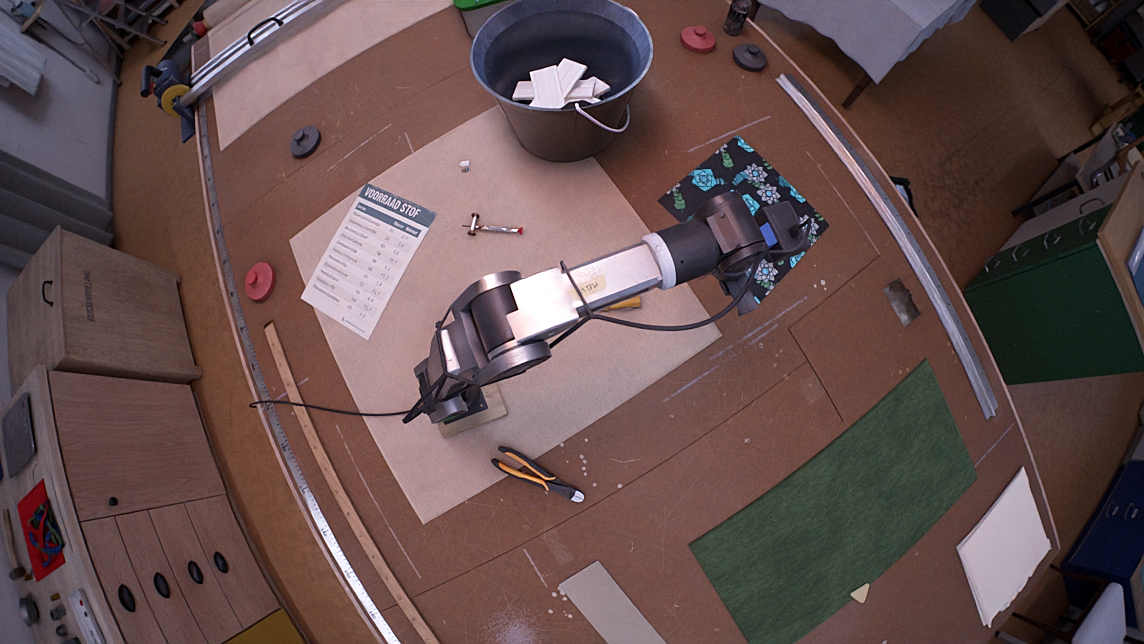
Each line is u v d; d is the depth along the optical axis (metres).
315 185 0.857
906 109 1.945
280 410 0.765
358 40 0.941
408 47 0.929
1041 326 1.280
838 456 0.746
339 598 1.493
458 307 0.424
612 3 0.667
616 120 0.759
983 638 0.649
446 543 0.723
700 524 0.730
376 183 0.852
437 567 0.714
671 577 0.712
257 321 0.799
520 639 0.688
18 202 1.042
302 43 0.950
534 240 0.825
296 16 0.898
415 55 0.923
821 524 0.722
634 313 0.799
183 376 1.546
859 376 0.774
